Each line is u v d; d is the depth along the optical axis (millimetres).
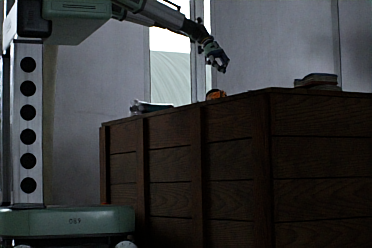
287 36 3521
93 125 4831
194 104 2907
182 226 2966
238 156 2627
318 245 2519
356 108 2655
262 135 2471
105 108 4884
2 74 3249
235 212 2635
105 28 4930
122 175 3475
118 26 4979
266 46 3669
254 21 3764
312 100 2557
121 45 4979
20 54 2936
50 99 4457
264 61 3681
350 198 2607
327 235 2542
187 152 2944
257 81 3730
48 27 2969
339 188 2585
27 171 2908
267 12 3667
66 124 4740
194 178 2856
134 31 5035
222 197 2712
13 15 3017
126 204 3430
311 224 2511
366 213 2639
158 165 3159
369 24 3033
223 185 2708
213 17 4115
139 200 3270
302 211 2497
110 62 4928
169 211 3064
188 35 3483
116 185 3533
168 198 3074
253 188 2509
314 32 3345
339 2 3199
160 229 3130
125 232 3024
